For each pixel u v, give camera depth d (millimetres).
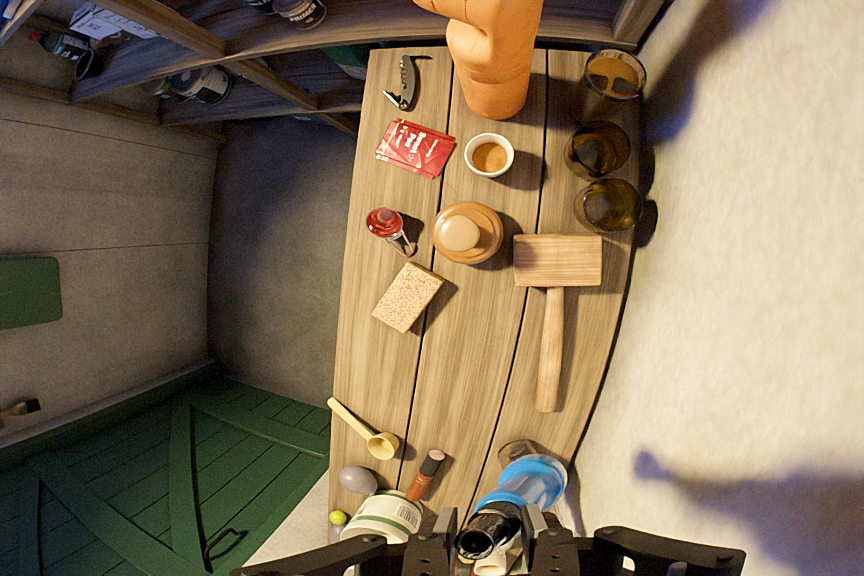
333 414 605
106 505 619
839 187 103
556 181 481
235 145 1631
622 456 333
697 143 294
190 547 583
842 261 100
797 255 144
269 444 1189
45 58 724
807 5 84
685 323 289
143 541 541
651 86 410
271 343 1622
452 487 546
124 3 377
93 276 1093
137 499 714
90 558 400
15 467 576
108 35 684
